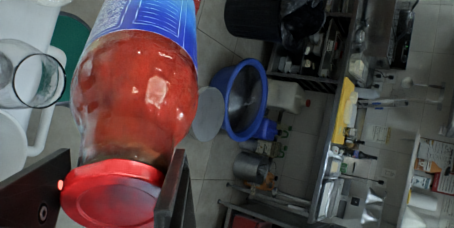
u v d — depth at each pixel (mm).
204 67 2401
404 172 2731
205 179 2651
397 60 2816
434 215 2560
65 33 1013
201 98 1690
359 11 2571
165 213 90
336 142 2510
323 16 2438
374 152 2880
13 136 425
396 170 2765
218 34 2479
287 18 2567
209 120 1782
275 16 2223
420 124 2737
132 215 151
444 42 2749
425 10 2870
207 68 2433
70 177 132
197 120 1691
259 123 2748
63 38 1010
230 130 2367
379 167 2837
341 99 2459
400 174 2744
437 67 2745
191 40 220
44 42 531
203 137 1760
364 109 2968
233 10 2431
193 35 232
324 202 2576
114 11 205
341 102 2456
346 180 2933
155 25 194
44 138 574
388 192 2764
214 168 2736
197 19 2246
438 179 2556
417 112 2765
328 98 3171
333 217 2948
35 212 121
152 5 210
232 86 2375
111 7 212
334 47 2826
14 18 483
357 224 2837
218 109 1838
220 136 2734
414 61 2847
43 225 127
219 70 2515
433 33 2806
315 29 2468
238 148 3026
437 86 2670
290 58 3104
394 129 2832
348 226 2871
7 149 435
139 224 157
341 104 2454
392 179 2768
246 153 3027
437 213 2552
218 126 1866
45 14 523
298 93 2896
